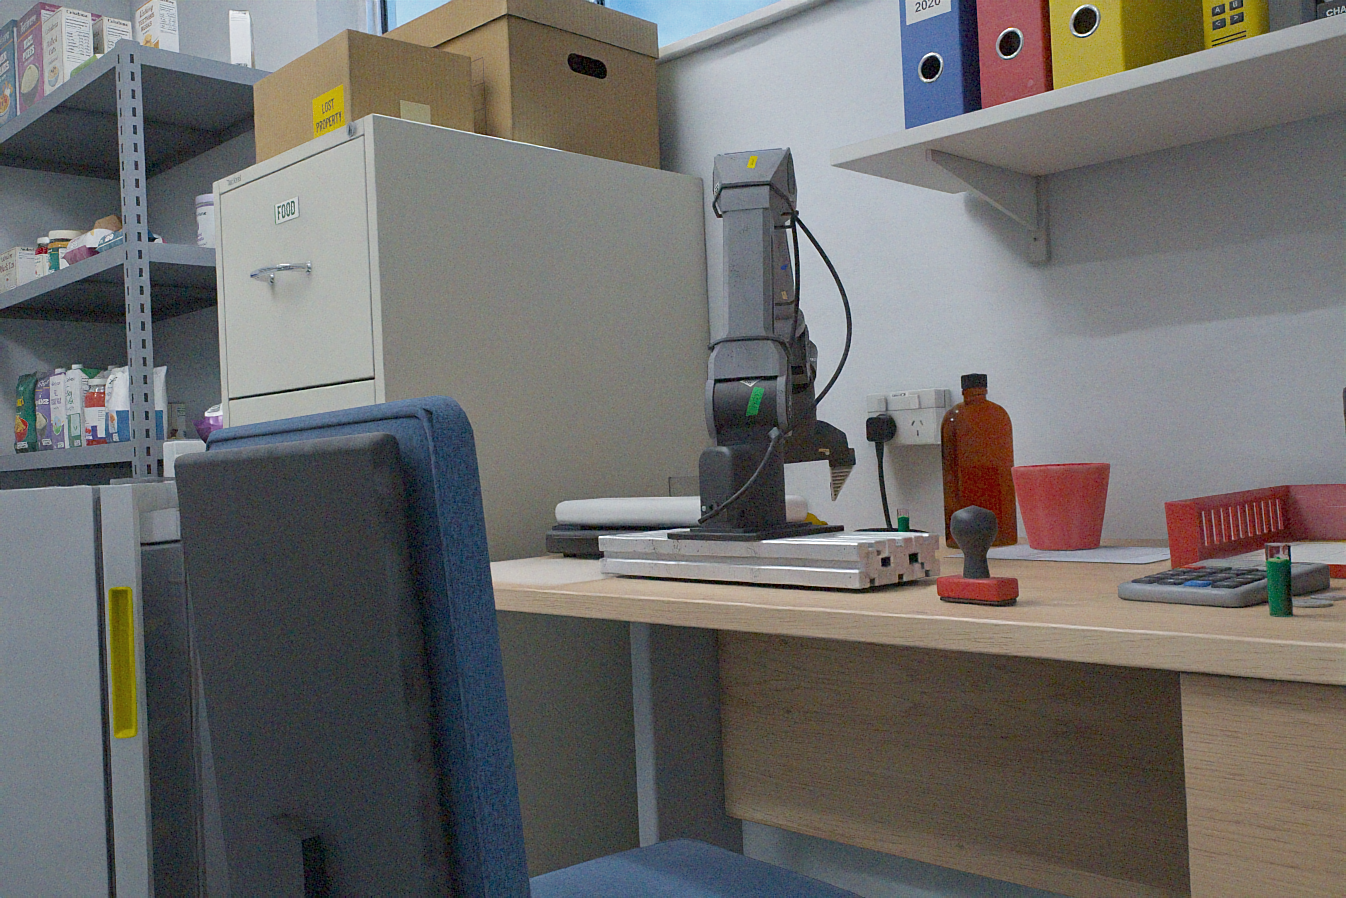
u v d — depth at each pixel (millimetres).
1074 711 1393
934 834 1531
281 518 772
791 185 1317
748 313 1226
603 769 1796
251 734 877
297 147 1697
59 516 1617
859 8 1775
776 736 1710
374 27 2935
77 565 1621
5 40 3190
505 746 670
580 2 1878
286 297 1730
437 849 660
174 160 3432
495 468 1677
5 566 1600
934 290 1698
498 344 1689
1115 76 1206
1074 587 1026
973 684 1486
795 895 1061
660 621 1094
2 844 1593
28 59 3076
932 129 1356
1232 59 1127
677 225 1955
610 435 1833
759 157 1301
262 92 1831
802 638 1673
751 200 1257
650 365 1899
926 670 1533
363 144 1577
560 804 1736
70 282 2804
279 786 840
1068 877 1404
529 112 1799
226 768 938
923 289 1711
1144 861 1340
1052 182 1570
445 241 1632
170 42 2716
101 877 1620
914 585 1097
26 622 1605
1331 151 1337
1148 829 1336
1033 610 896
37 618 1608
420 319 1599
